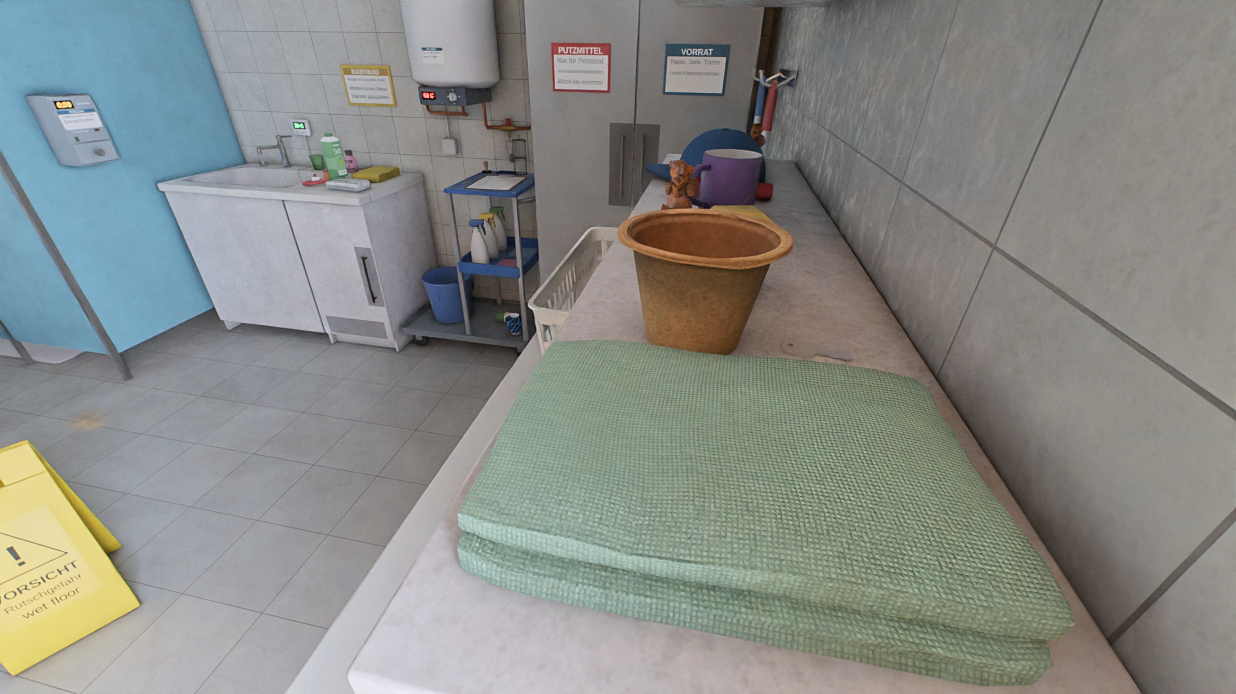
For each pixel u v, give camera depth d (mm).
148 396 2482
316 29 2625
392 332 2804
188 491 1950
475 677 186
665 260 334
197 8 2699
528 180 2547
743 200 683
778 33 1897
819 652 194
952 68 407
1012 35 326
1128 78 228
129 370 2681
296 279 2748
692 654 194
